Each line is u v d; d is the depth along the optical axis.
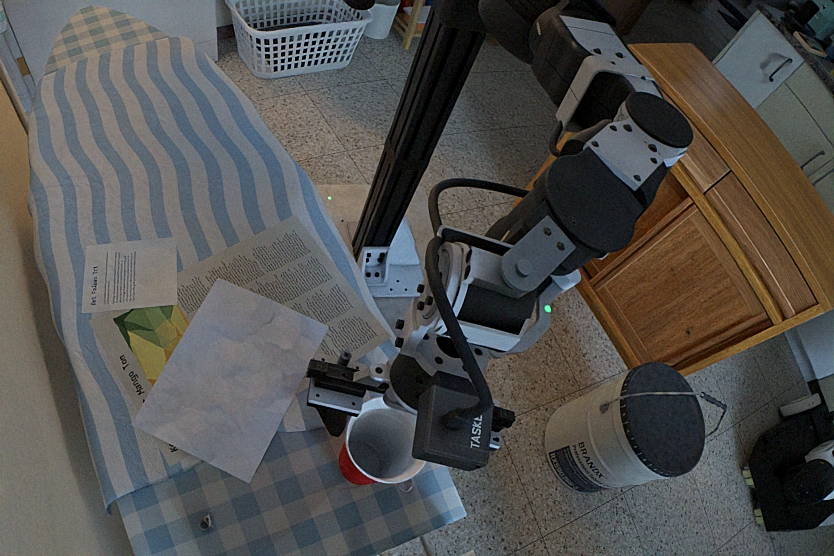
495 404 0.377
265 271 0.556
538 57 0.299
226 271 0.555
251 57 1.584
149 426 0.523
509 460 1.423
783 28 0.818
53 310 0.553
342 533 0.508
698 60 0.820
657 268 1.169
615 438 1.092
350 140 1.625
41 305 0.672
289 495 0.514
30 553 0.356
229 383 0.530
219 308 0.546
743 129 0.772
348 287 0.549
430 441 0.262
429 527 0.510
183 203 0.573
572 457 1.292
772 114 1.098
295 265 0.557
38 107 0.603
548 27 0.269
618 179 0.215
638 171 0.218
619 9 1.653
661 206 1.055
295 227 0.564
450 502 0.514
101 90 0.613
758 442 1.390
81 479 0.585
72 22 0.652
